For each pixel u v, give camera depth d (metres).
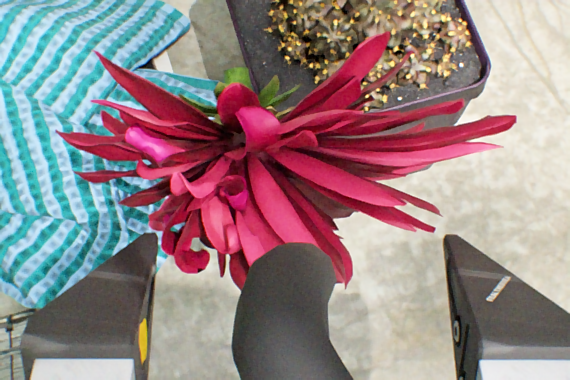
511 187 0.539
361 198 0.284
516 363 0.261
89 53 0.528
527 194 0.538
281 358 0.068
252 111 0.287
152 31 0.548
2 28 0.529
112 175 0.333
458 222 0.532
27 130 0.502
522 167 0.544
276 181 0.316
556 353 0.261
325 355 0.069
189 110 0.301
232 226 0.304
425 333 0.509
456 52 0.467
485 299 0.279
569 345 0.260
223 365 0.505
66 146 0.503
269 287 0.074
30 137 0.502
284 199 0.297
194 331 0.512
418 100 0.450
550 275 0.519
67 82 0.525
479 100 0.561
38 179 0.498
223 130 0.313
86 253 0.500
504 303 0.278
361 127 0.320
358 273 0.522
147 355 0.288
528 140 0.550
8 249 0.507
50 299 0.501
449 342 0.507
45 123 0.504
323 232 0.319
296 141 0.295
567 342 0.261
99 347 0.257
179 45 0.580
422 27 0.465
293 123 0.287
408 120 0.318
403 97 0.458
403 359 0.504
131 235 0.520
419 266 0.523
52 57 0.529
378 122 0.309
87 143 0.316
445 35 0.463
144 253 0.301
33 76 0.528
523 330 0.265
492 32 0.578
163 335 0.512
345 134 0.323
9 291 0.514
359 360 0.504
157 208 0.520
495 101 0.560
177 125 0.308
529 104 0.559
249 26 0.476
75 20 0.541
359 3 0.451
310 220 0.311
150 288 0.301
